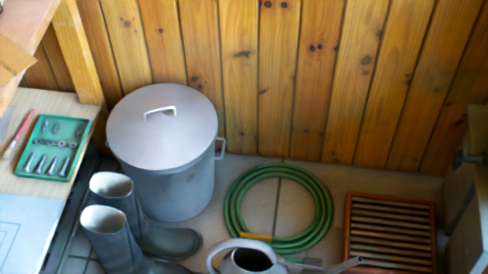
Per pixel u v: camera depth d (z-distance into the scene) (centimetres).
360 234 195.2
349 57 175.5
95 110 197.4
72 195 209.2
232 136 215.0
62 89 208.5
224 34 175.9
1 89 127.8
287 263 173.8
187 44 181.6
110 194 182.8
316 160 218.7
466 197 179.7
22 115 196.8
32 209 172.5
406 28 163.7
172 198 190.8
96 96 195.0
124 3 172.3
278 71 184.7
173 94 189.7
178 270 188.6
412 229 200.7
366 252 196.0
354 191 211.2
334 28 167.6
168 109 184.1
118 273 184.3
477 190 161.3
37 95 202.1
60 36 175.0
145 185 185.5
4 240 166.6
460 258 176.8
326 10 163.0
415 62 173.2
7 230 168.5
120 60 191.9
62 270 194.5
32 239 166.6
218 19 172.5
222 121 209.1
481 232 153.7
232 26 172.9
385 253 195.6
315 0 160.9
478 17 157.7
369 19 163.2
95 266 195.8
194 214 205.3
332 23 166.3
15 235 167.4
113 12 175.7
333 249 197.6
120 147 178.7
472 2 153.6
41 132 191.9
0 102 125.8
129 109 186.4
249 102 198.6
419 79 178.2
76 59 182.0
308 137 208.7
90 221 170.9
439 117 190.8
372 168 217.7
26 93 202.8
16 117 196.4
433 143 200.8
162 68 191.9
